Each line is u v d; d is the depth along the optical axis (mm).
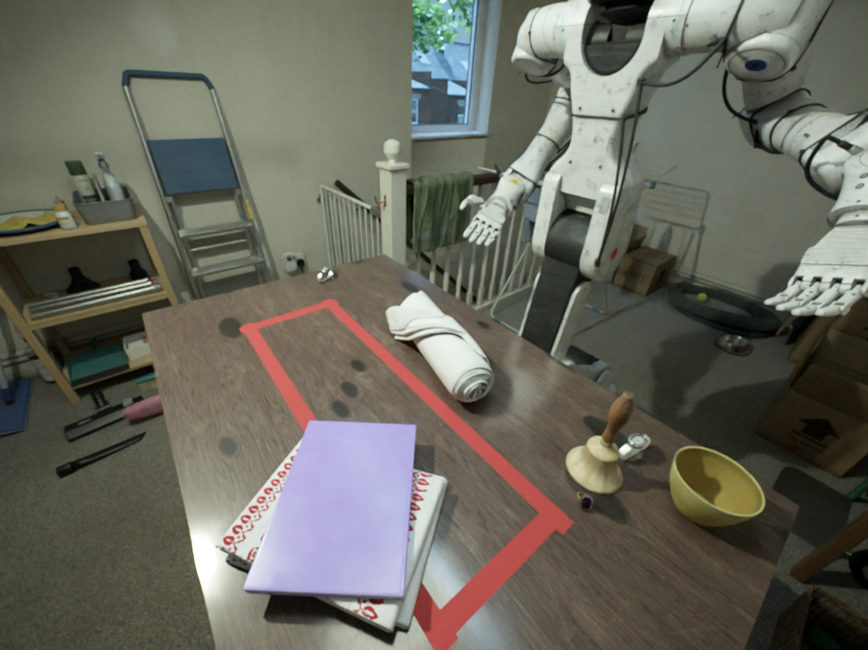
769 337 2390
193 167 1794
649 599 412
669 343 2284
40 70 1401
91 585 1081
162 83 1633
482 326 880
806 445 1545
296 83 1967
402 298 982
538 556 446
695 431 1681
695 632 388
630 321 2492
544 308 1017
